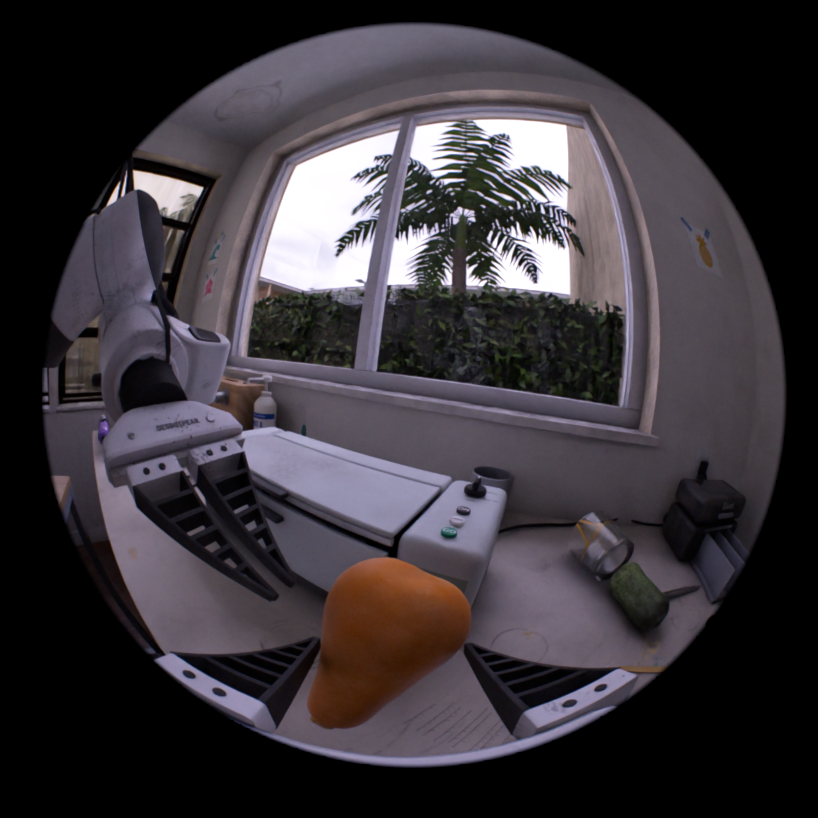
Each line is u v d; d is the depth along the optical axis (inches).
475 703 4.64
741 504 6.89
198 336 6.82
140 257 4.28
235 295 42.33
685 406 16.09
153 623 3.50
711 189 8.39
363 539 14.29
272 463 12.60
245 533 4.36
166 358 5.47
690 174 9.91
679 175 11.29
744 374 11.60
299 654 2.94
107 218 2.12
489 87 19.73
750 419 10.98
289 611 8.75
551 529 18.59
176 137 18.42
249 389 30.20
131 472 3.09
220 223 42.43
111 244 2.76
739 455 11.83
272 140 37.71
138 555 6.78
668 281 16.01
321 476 12.28
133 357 4.37
